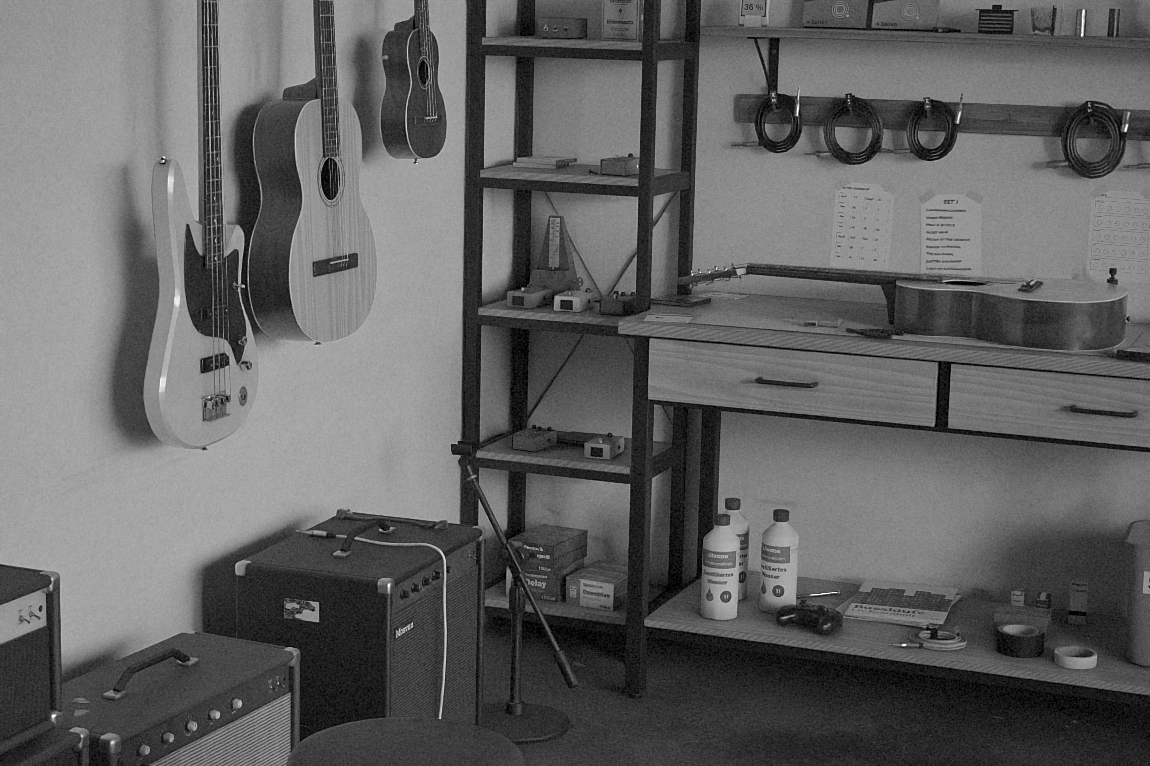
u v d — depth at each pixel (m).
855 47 5.277
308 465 4.750
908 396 4.745
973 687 5.280
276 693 3.918
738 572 5.106
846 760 4.755
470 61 5.294
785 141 5.328
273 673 3.902
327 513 4.852
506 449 5.475
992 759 4.783
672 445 5.577
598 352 5.659
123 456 4.077
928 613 5.127
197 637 4.002
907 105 5.231
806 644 4.950
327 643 4.174
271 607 4.204
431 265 5.233
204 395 4.012
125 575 4.119
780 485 5.527
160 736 3.601
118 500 4.075
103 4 3.890
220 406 4.052
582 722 4.962
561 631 5.662
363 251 4.500
